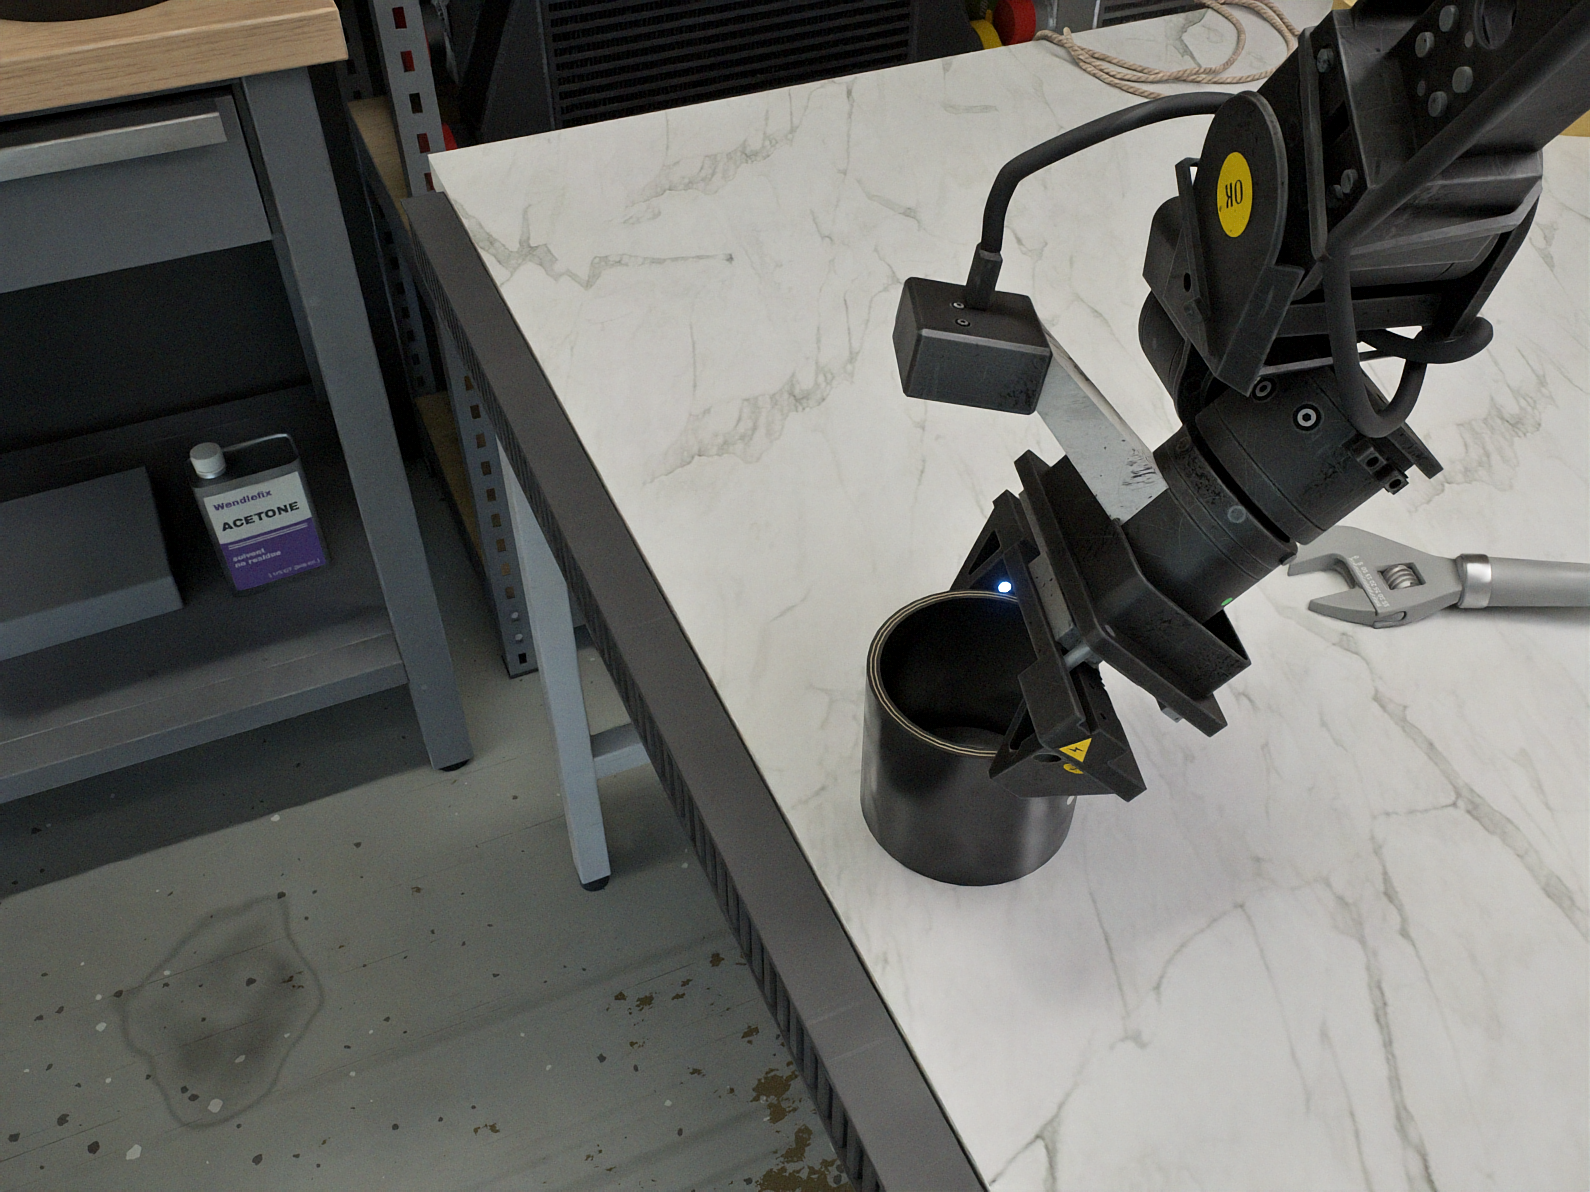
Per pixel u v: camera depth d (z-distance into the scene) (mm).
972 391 426
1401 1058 487
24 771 1410
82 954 1485
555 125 1446
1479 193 359
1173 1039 492
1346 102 357
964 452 735
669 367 791
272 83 1087
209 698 1481
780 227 907
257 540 1553
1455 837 555
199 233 1138
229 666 1515
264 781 1654
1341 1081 480
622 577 669
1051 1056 487
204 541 1663
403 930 1506
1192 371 483
